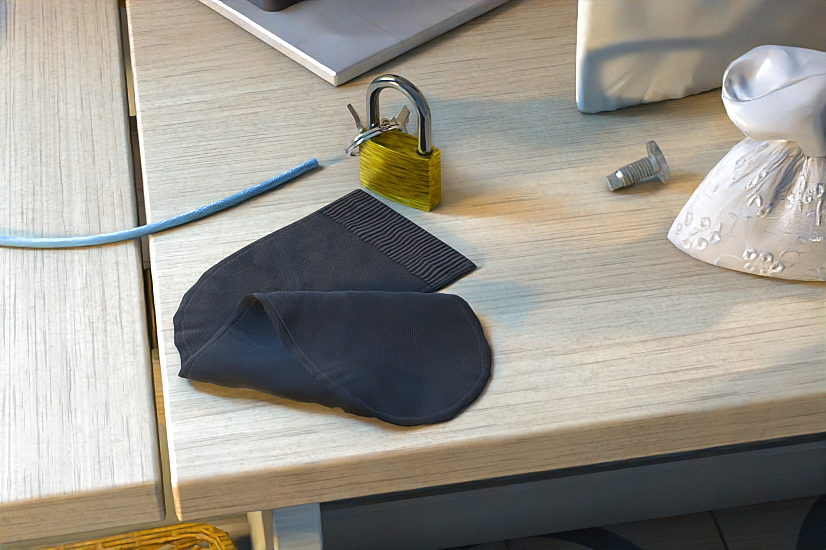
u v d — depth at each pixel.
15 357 0.779
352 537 1.648
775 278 0.810
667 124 0.907
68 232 0.847
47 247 0.837
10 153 0.898
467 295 0.805
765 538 1.683
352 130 0.908
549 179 0.872
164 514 0.732
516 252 0.828
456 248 0.832
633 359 0.770
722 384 0.756
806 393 0.752
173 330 0.790
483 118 0.914
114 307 0.803
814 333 0.781
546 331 0.785
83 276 0.821
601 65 0.895
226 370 0.750
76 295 0.810
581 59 0.894
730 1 0.891
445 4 0.985
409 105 0.925
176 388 0.761
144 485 0.719
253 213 0.855
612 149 0.891
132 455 0.730
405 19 0.974
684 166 0.879
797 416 0.757
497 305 0.799
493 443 0.735
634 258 0.823
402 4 0.986
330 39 0.959
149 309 0.838
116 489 0.718
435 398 0.750
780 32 0.918
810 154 0.767
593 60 0.893
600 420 0.741
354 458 0.728
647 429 0.746
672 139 0.897
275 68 0.954
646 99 0.916
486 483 1.648
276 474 0.725
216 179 0.877
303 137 0.904
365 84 0.941
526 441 0.738
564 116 0.914
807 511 1.708
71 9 1.006
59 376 0.768
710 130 0.902
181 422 0.744
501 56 0.959
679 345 0.776
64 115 0.924
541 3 1.001
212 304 0.800
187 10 1.003
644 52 0.893
